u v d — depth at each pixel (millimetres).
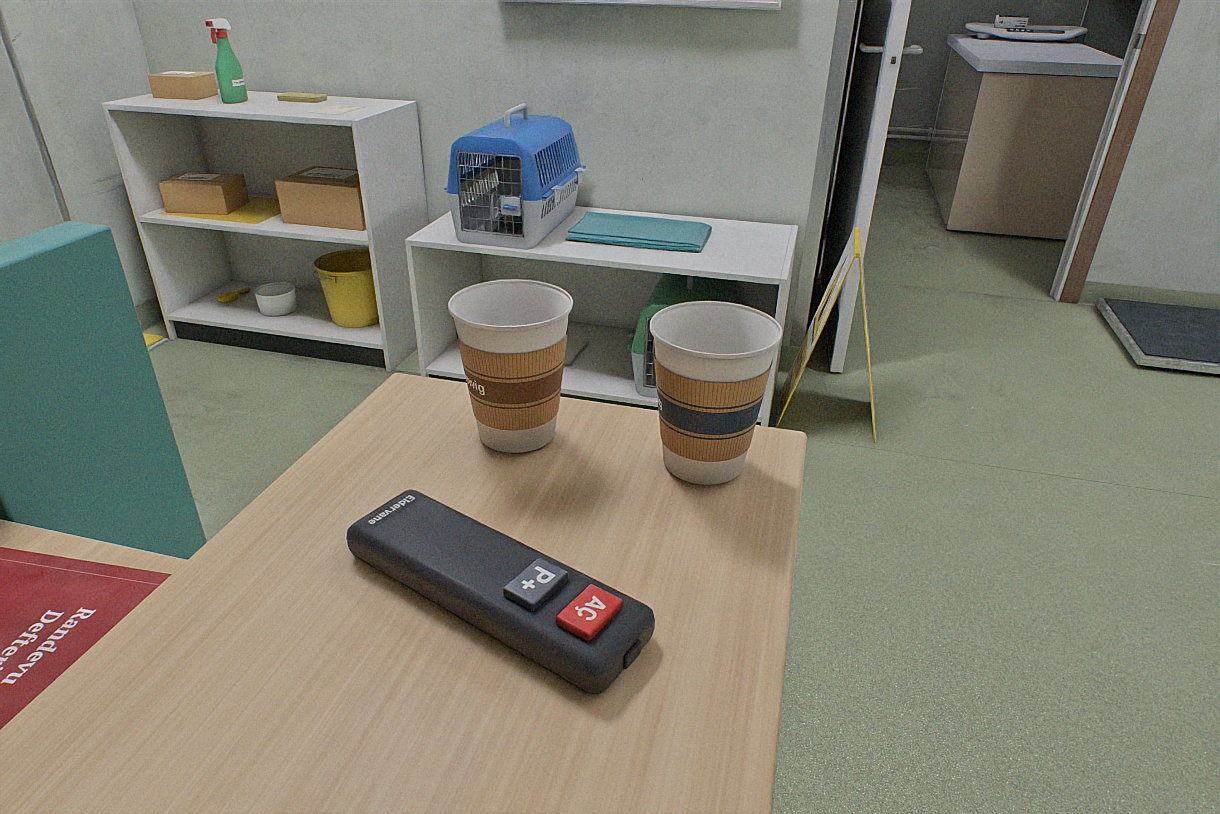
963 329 3084
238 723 316
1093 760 1428
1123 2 4745
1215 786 1386
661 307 2221
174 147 2777
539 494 452
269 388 2595
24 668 619
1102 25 4825
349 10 2537
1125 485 2180
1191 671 1610
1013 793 1369
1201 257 3133
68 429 864
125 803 286
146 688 330
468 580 361
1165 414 2525
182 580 387
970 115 3976
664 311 454
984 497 2122
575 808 286
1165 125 2953
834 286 2259
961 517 2045
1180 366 2754
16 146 2404
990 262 3771
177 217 2667
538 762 303
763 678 339
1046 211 4010
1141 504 2104
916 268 3684
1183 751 1447
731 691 333
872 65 2516
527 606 345
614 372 2509
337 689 331
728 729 317
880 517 2040
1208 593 1810
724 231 2414
